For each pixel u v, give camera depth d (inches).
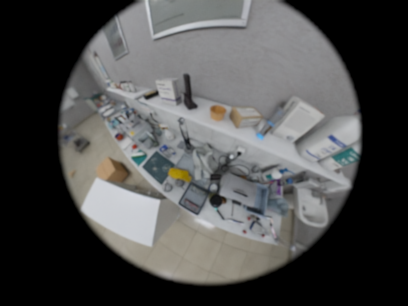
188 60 12.24
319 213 14.90
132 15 6.41
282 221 31.54
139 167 23.15
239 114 10.44
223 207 18.43
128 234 11.14
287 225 29.08
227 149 27.64
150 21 7.26
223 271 15.86
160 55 12.99
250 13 4.44
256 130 11.75
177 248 22.88
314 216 15.60
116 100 62.40
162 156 27.29
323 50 3.35
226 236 29.13
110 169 34.26
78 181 27.53
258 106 13.20
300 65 5.90
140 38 10.55
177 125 31.94
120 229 11.24
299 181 19.39
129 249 16.26
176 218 32.40
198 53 10.71
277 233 12.21
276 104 11.22
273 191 20.64
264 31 5.37
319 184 13.51
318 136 6.44
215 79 13.27
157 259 16.90
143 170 22.77
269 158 20.76
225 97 15.13
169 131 29.21
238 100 14.33
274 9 3.20
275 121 7.76
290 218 31.75
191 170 25.23
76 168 32.64
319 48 3.49
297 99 6.81
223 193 15.52
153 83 20.68
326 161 6.65
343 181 5.12
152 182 20.84
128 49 13.58
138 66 17.52
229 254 22.15
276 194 19.97
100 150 52.13
